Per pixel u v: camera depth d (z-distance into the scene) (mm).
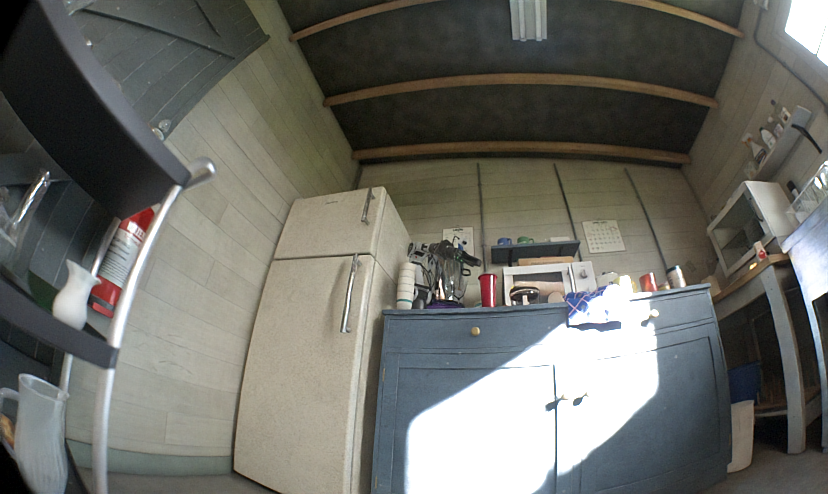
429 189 2279
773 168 775
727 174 1262
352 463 829
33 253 193
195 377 811
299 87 1635
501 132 2081
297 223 1436
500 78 1598
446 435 856
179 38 590
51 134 170
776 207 702
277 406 929
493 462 772
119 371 481
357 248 1256
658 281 1481
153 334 663
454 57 1592
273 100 1390
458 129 2131
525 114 1888
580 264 1270
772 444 406
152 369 622
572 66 1462
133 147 271
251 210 1269
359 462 868
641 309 912
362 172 2584
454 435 851
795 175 625
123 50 381
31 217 185
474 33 1418
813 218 354
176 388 704
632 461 638
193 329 857
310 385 960
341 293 1151
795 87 441
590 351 892
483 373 951
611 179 1969
